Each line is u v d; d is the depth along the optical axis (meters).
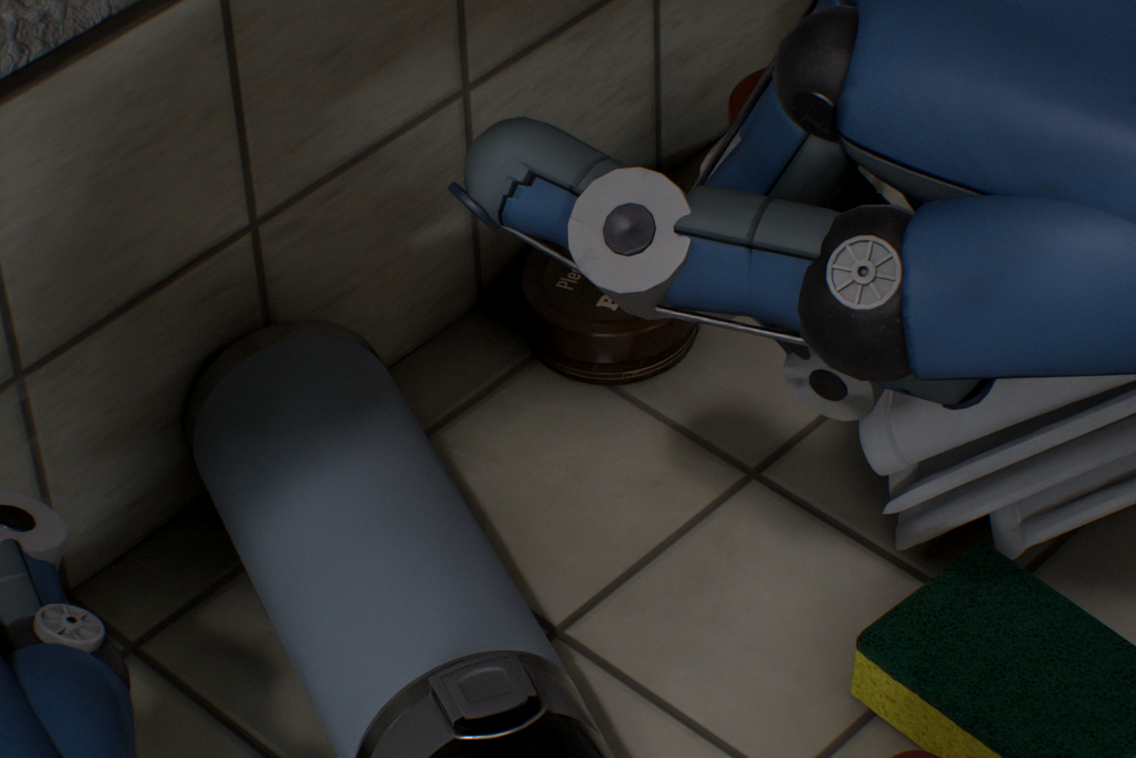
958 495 1.005
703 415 1.082
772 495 1.048
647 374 1.095
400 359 1.112
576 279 1.103
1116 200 0.568
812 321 0.600
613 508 1.046
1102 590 1.004
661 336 1.084
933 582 0.966
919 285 0.586
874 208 0.603
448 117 1.061
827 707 0.968
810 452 1.064
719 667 0.985
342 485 0.938
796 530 1.034
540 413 1.087
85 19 0.911
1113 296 0.571
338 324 1.021
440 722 0.853
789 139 0.611
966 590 0.963
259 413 0.978
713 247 0.607
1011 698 0.925
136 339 0.986
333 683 0.894
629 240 0.611
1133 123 0.565
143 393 1.002
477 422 1.084
